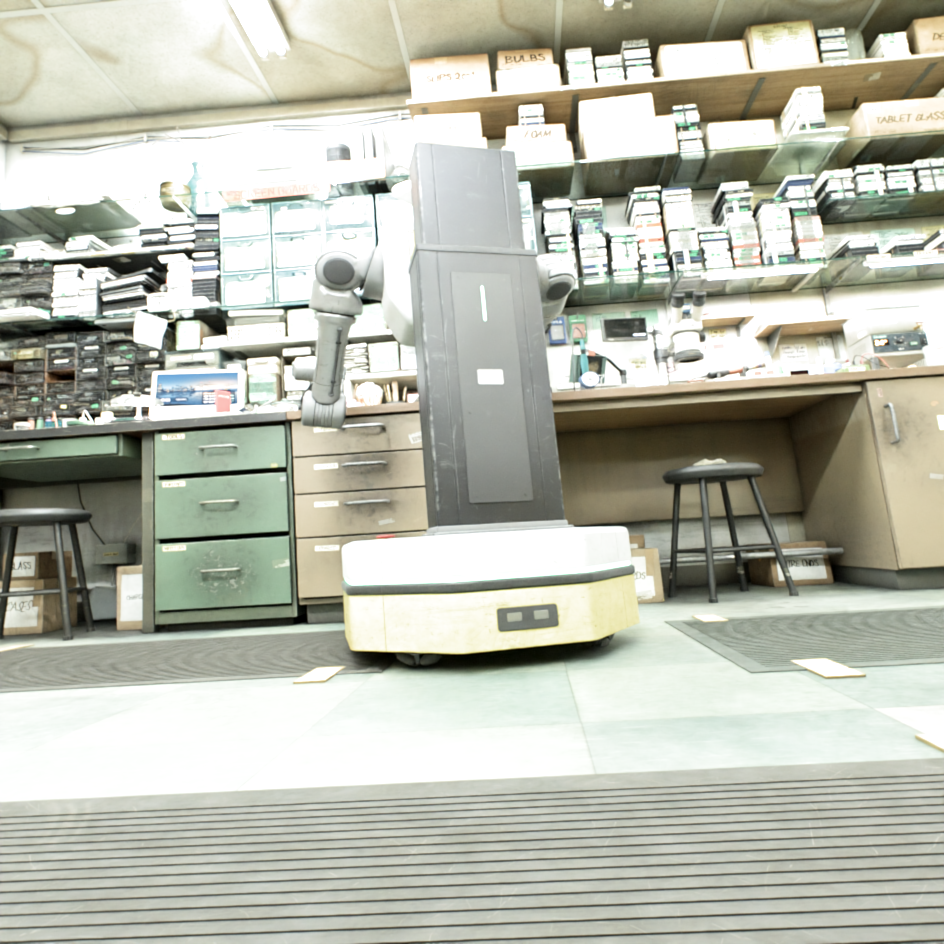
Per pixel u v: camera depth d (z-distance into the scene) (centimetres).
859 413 202.3
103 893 40.9
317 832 48.1
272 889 40.1
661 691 85.9
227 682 111.0
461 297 125.5
